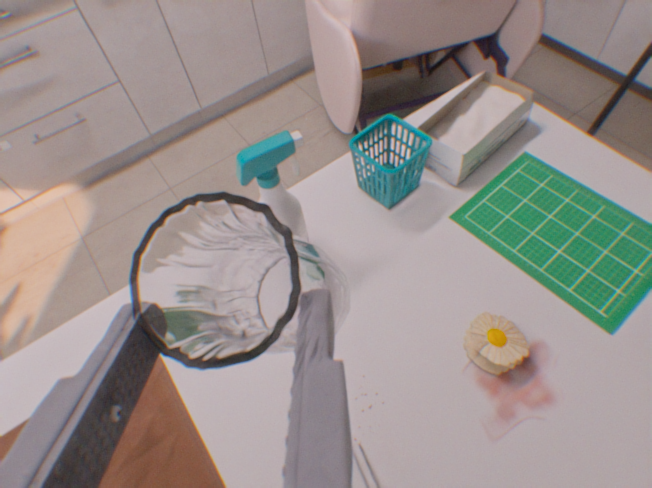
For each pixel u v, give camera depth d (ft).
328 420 0.387
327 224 2.572
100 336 2.311
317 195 2.698
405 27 4.236
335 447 0.364
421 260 2.383
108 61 5.261
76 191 6.282
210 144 6.560
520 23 4.603
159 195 6.094
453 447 1.873
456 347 2.106
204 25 5.595
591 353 2.033
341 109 5.154
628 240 2.324
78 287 5.387
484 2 4.239
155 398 2.102
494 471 1.811
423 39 4.524
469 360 2.067
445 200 2.588
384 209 2.593
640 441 1.822
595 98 6.347
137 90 5.641
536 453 1.833
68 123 5.401
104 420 0.453
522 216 2.467
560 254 2.316
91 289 5.354
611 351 2.030
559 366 2.015
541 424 1.890
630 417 1.874
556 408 1.920
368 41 4.282
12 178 5.441
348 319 2.235
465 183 2.644
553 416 1.903
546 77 6.688
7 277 5.567
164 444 1.984
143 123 6.113
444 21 4.332
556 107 6.320
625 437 1.835
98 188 6.275
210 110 6.754
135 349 0.529
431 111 3.011
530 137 2.798
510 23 4.763
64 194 6.230
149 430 2.023
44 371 2.232
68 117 5.353
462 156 2.459
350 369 2.095
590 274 2.238
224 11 5.629
